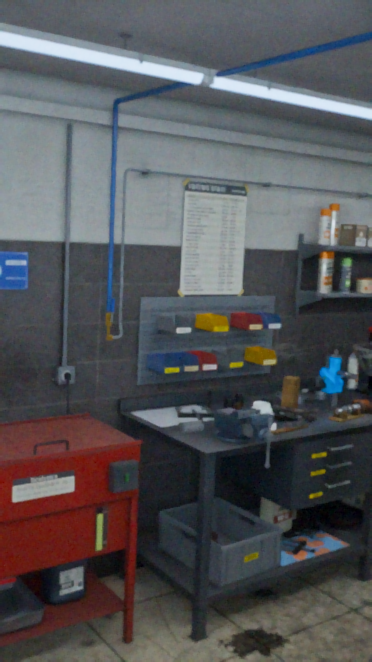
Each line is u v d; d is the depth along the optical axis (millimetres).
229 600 3552
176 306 3733
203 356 3834
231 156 3823
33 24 2381
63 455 2811
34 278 3268
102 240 3450
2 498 2687
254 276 4027
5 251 3171
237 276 3954
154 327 3672
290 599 3592
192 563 3437
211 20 2240
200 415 3567
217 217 3816
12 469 2694
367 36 2063
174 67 2557
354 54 2562
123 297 3554
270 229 4056
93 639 3156
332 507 4147
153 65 2509
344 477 3608
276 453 3481
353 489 3662
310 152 4094
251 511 4203
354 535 3926
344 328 4519
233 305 3953
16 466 2702
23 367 3299
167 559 3531
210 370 3925
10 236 3182
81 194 3351
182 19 2245
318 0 2006
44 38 2268
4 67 3048
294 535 3891
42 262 3279
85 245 3393
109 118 3335
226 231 3865
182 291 3754
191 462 3957
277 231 4088
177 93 3429
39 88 3162
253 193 3947
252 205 3955
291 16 2161
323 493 3532
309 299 4146
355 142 4348
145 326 3633
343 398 4183
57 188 3278
